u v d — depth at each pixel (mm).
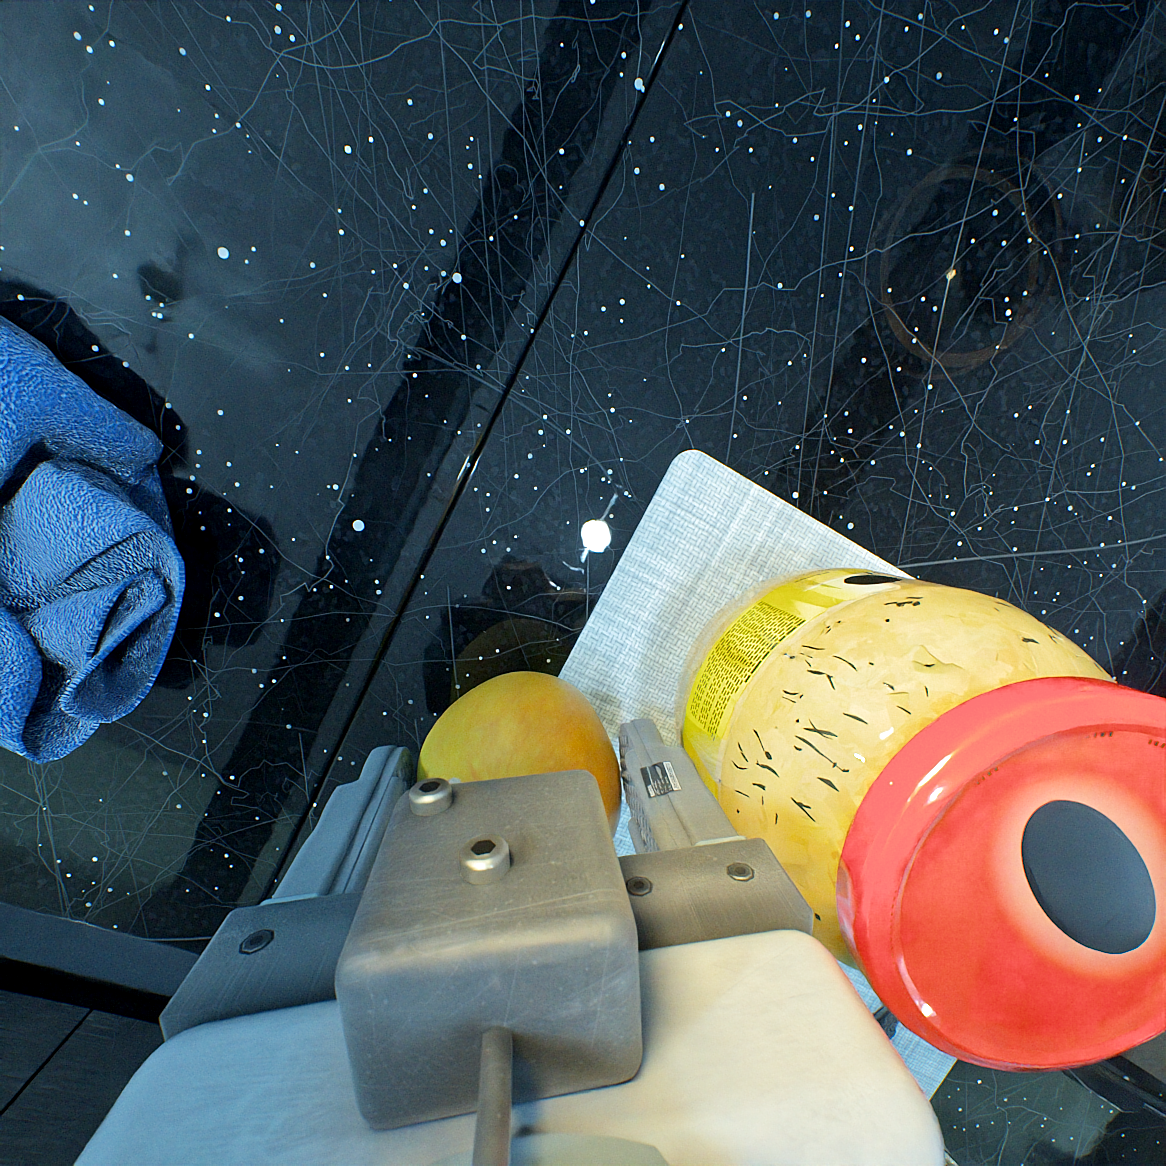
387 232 186
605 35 182
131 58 171
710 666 179
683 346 204
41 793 214
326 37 174
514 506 210
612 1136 58
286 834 228
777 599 175
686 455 210
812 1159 59
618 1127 60
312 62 175
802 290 204
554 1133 60
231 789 221
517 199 188
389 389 196
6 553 180
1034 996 118
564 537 214
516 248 191
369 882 69
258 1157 60
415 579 213
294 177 181
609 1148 57
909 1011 115
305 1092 66
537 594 218
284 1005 80
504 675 186
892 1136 60
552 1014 60
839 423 216
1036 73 198
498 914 61
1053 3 194
